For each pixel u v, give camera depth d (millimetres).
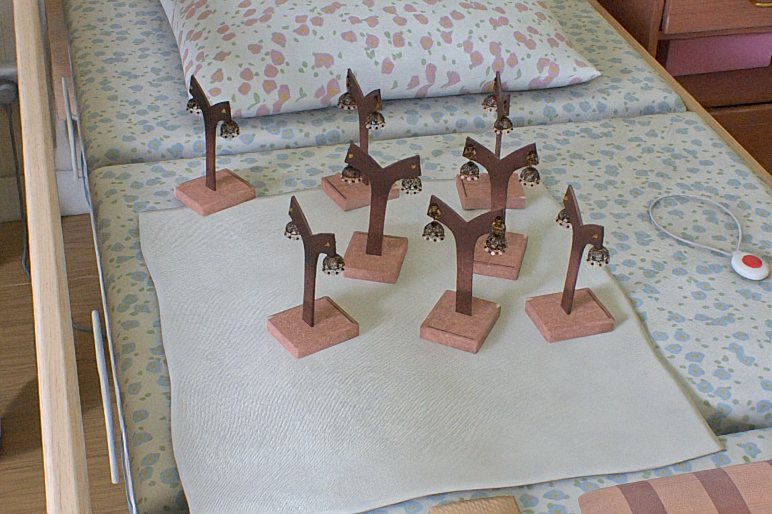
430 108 1854
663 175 1715
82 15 2083
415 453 1241
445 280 1487
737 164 1750
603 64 1997
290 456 1234
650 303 1468
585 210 1635
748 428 1355
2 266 2434
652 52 2281
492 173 1472
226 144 1770
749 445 1272
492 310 1415
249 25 1827
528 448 1252
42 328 1002
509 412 1297
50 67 2420
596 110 1895
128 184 1649
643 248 1564
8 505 1919
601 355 1380
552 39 1901
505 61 1851
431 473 1219
